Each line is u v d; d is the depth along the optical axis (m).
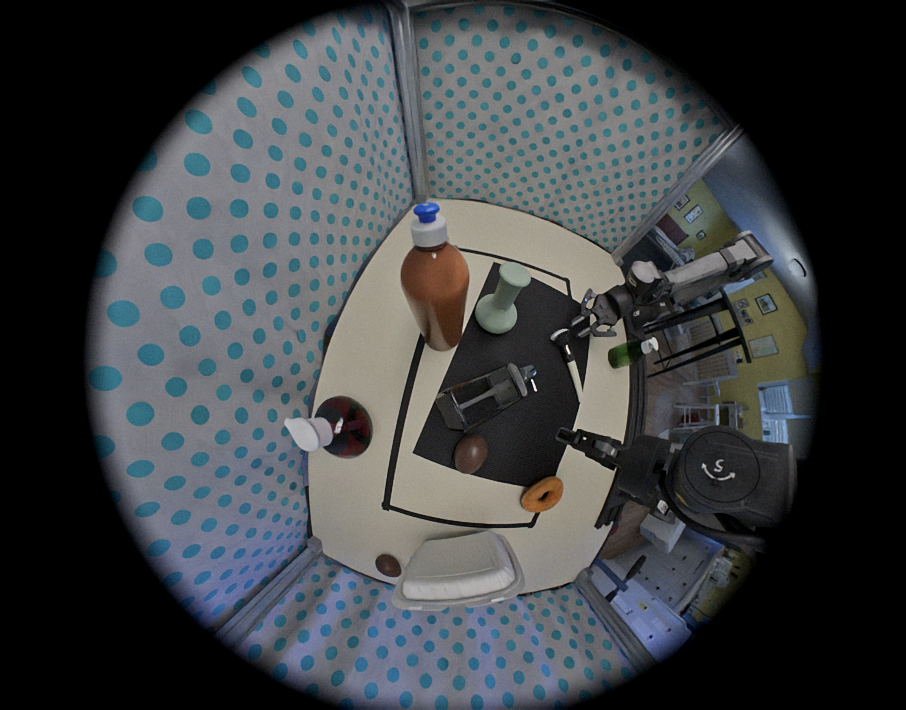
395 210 0.443
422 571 0.102
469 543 0.172
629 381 0.328
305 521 0.203
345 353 0.344
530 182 0.357
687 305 0.746
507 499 0.268
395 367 0.338
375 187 0.273
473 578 0.083
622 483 0.084
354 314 0.368
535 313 0.368
